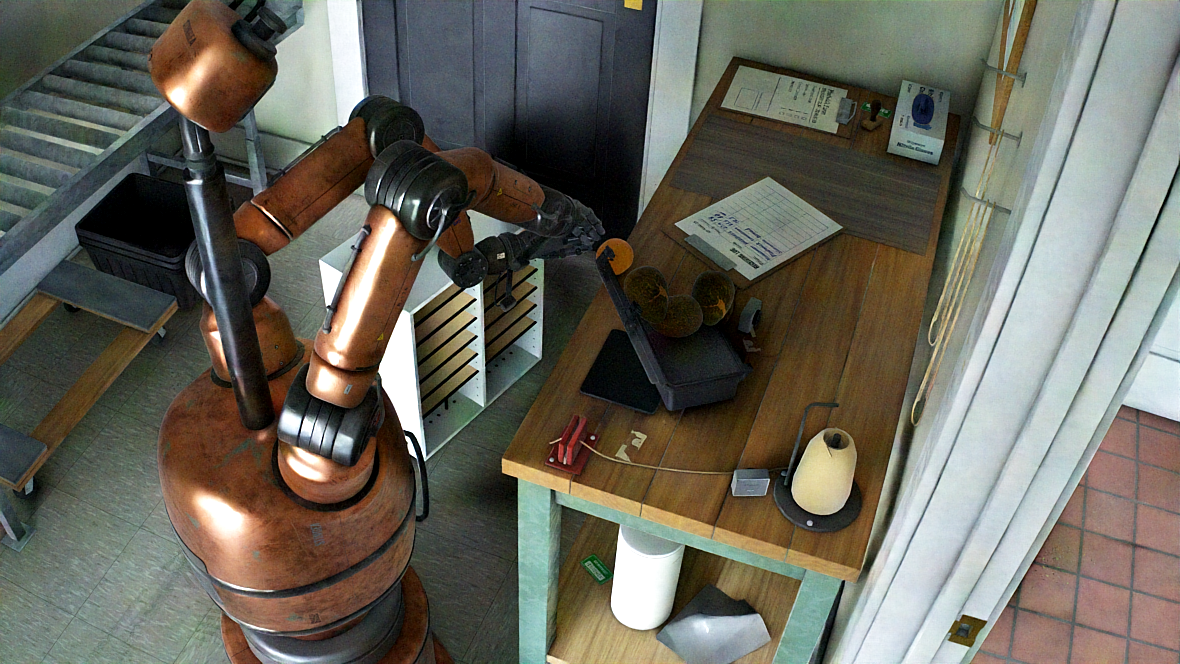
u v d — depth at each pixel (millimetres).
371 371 1355
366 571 1655
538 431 1843
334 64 3339
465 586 2611
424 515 1792
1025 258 1045
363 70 3332
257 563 1533
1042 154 984
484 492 2819
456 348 2796
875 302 2116
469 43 3146
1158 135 873
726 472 1794
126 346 2951
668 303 1870
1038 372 1123
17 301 3198
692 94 2982
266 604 1606
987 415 1189
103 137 2601
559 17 2983
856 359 2001
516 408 3032
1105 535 2782
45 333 3144
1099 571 2696
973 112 2678
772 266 2167
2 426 2676
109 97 2767
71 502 2702
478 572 2643
